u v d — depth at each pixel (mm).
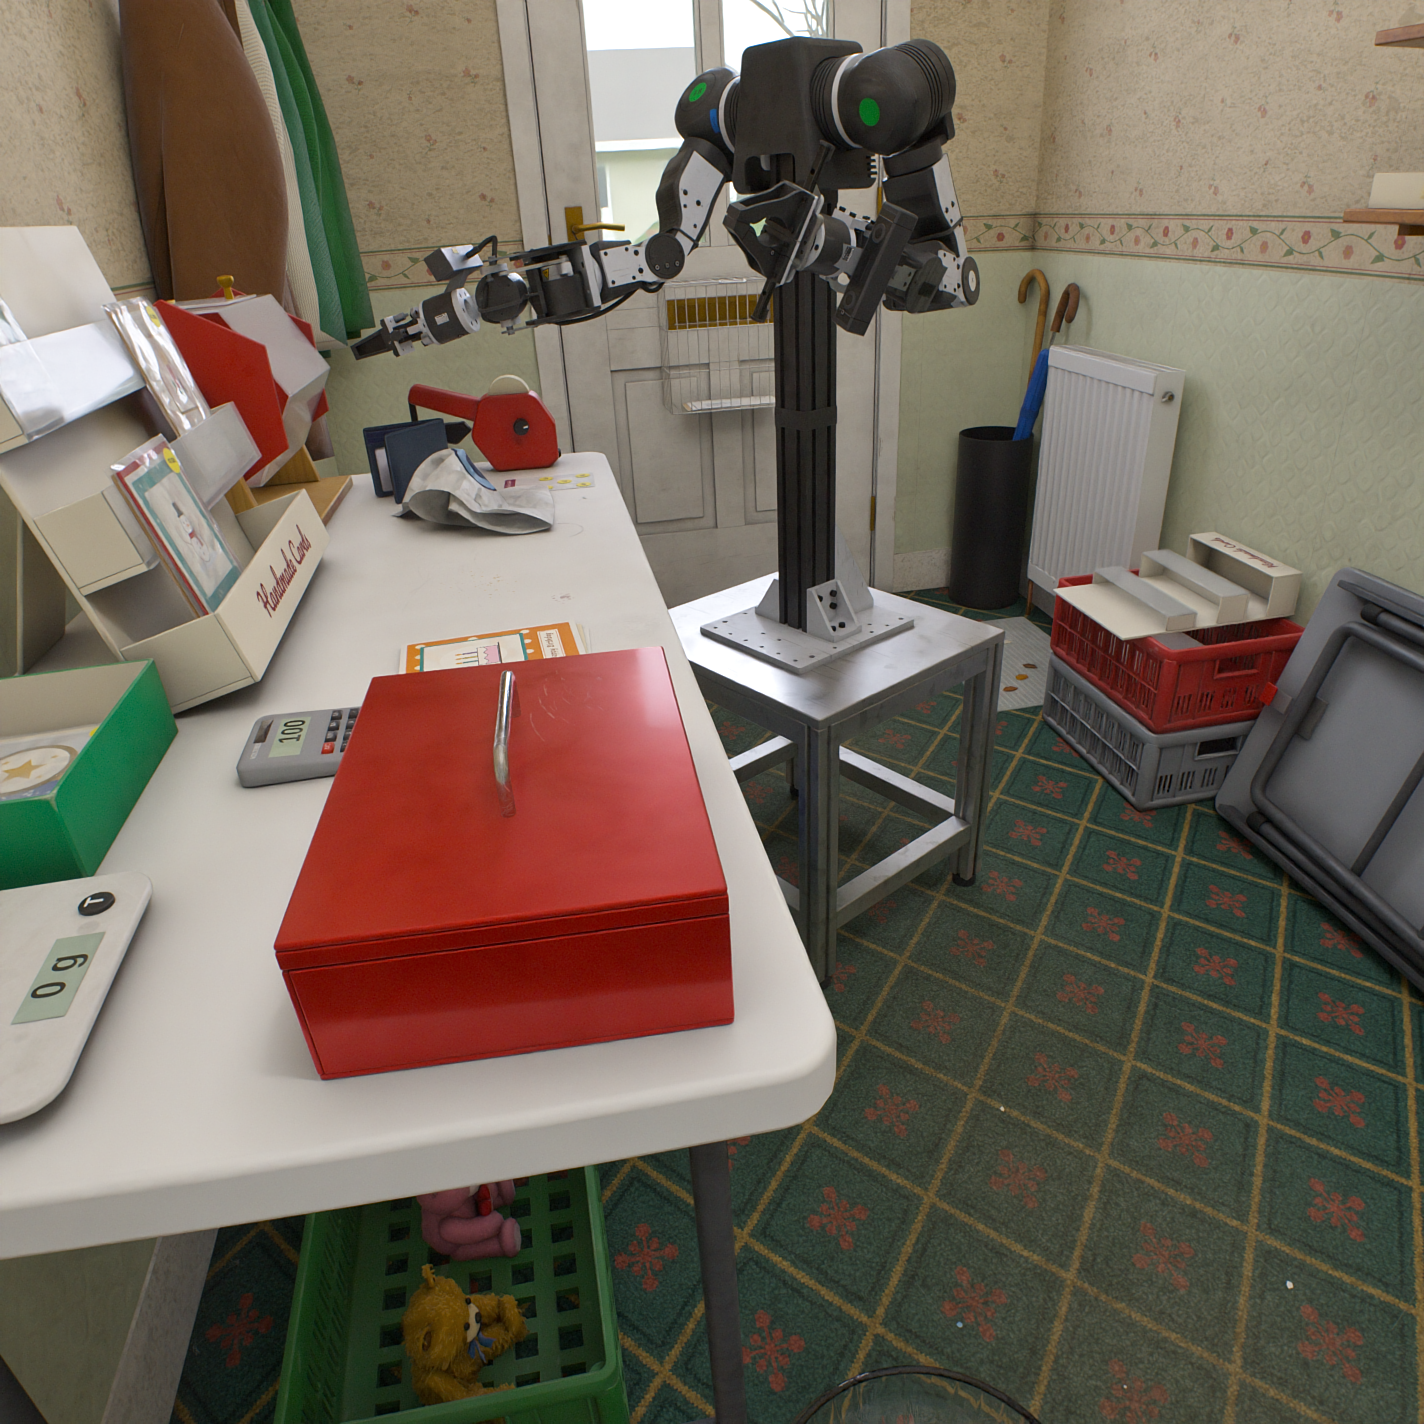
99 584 661
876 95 1021
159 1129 384
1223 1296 1012
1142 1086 1270
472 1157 388
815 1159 1202
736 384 2557
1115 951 1502
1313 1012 1363
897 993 1450
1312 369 1652
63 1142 379
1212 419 1931
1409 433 1475
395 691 565
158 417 896
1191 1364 952
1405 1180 1115
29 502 636
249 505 1053
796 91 1092
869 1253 1086
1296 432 1712
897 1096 1281
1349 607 1581
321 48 2045
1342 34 1467
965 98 2328
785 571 1453
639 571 960
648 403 2543
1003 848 1756
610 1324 863
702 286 2428
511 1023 404
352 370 2364
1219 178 1801
